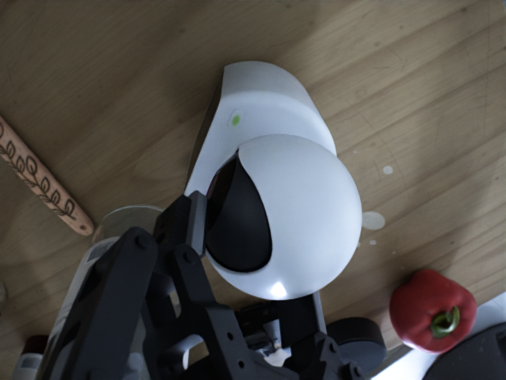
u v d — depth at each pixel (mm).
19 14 230
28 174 280
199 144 222
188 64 259
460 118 287
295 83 231
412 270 369
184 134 286
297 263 147
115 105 271
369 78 269
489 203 332
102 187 306
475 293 397
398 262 362
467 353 503
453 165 309
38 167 281
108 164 296
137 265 108
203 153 200
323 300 384
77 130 279
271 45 255
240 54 258
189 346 124
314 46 257
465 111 284
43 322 391
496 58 261
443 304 312
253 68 229
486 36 252
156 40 249
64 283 360
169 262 125
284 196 145
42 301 374
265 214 146
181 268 122
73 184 303
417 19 247
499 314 493
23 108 267
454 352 517
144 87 266
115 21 241
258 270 152
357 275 368
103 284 96
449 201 328
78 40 245
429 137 295
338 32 252
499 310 488
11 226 322
